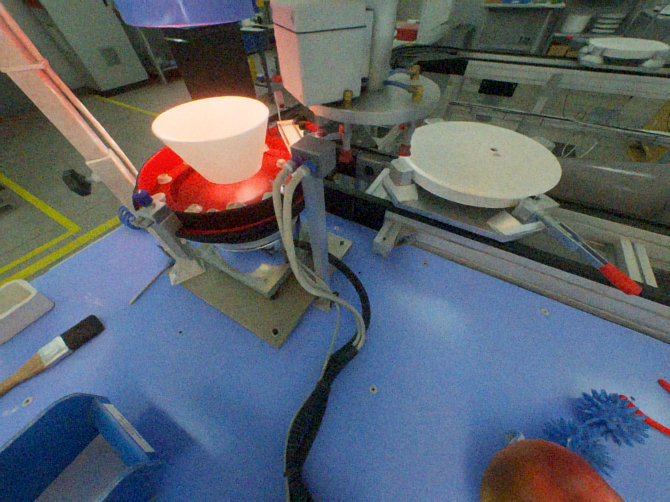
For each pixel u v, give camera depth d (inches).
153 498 13.13
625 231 22.62
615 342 18.37
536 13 160.97
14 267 64.53
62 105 10.93
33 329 19.80
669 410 15.59
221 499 13.26
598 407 14.15
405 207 20.83
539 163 19.56
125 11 9.71
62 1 122.67
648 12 131.32
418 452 14.38
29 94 10.26
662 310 17.38
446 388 16.52
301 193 13.45
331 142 9.82
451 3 97.38
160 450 14.65
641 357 17.66
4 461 11.26
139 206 13.19
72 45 130.46
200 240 12.59
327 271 17.17
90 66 138.76
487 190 17.35
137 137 114.37
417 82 11.11
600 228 23.67
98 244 25.88
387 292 21.46
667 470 13.79
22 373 17.12
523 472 10.75
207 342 18.83
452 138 22.69
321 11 7.18
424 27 77.57
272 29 122.51
